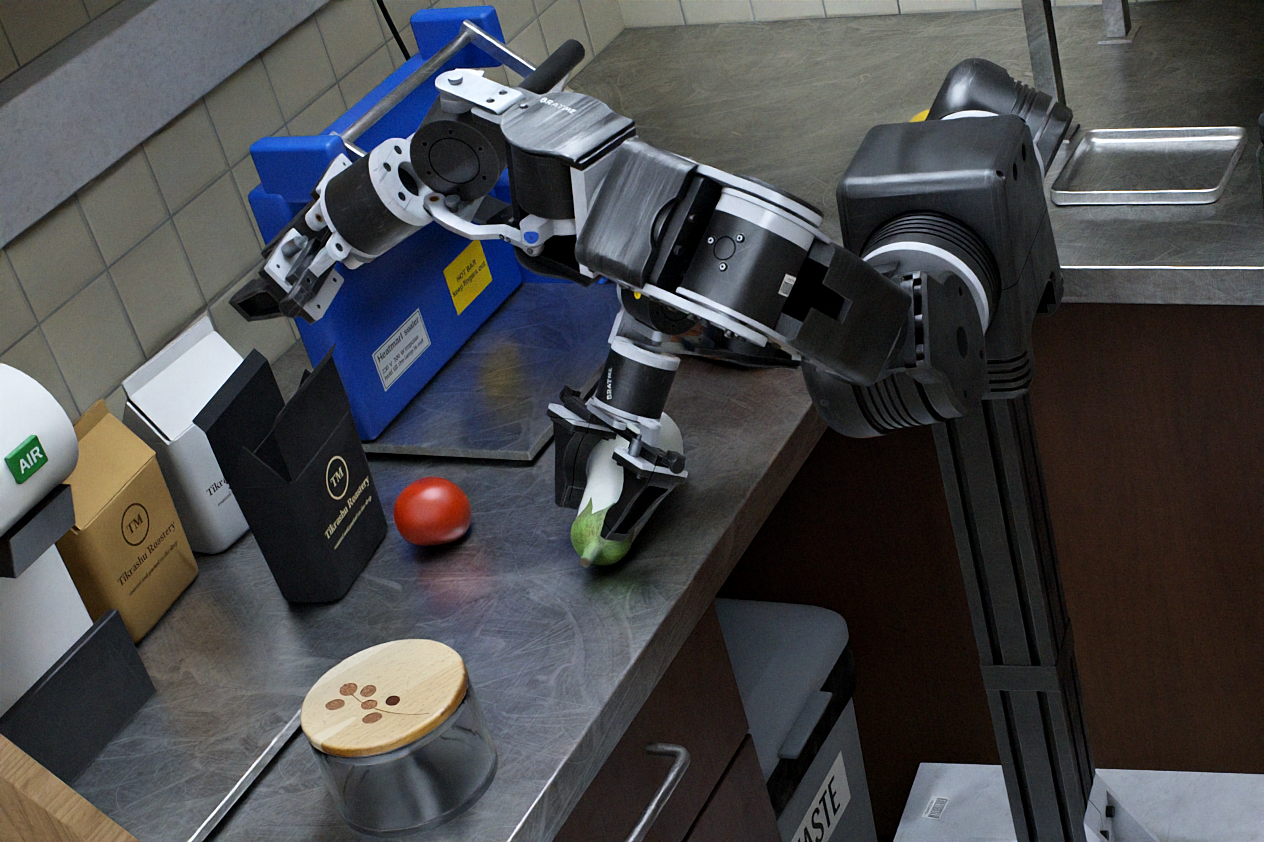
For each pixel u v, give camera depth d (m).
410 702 1.495
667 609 1.675
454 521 1.801
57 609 1.616
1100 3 2.514
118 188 1.978
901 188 1.432
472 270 2.094
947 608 2.332
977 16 2.568
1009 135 1.454
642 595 1.698
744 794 1.847
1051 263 1.536
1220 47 2.340
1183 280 1.959
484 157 1.269
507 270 2.151
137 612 1.790
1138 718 2.317
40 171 1.826
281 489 1.717
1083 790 1.756
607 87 2.635
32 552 1.505
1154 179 2.104
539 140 1.207
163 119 1.958
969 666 2.370
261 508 1.736
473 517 1.853
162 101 1.956
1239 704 2.250
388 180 1.294
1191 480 2.106
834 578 2.372
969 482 1.583
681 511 1.789
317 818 1.550
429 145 1.271
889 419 1.364
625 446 1.760
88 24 1.933
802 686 2.199
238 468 1.716
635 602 1.692
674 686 1.722
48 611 1.607
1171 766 2.339
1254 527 2.109
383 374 1.972
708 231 1.176
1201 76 2.288
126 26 1.910
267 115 2.161
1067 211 2.093
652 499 1.689
